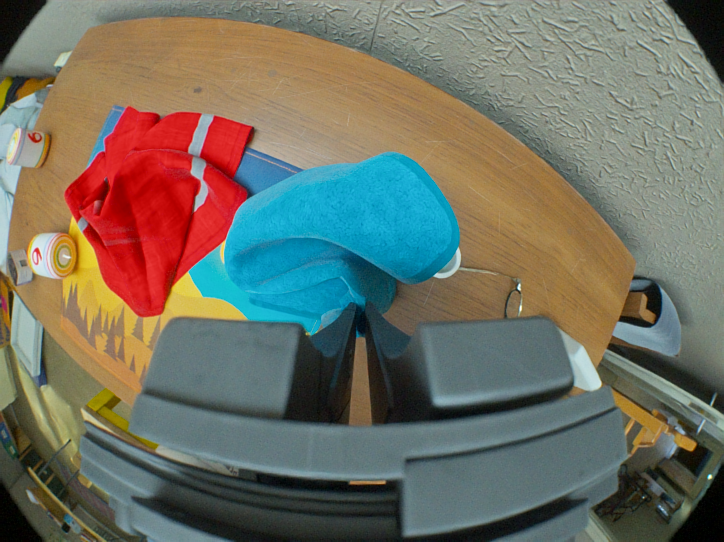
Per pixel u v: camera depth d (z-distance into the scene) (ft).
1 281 2.350
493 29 0.432
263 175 0.723
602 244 0.847
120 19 0.572
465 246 0.799
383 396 0.202
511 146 0.764
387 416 0.190
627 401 1.457
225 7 0.614
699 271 0.516
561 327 0.879
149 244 0.635
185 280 0.746
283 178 0.729
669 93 0.191
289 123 0.708
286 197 0.438
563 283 0.851
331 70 0.690
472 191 0.776
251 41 0.647
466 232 0.793
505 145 0.762
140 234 0.587
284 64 0.674
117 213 0.495
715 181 0.199
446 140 0.748
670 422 6.517
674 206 0.461
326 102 0.706
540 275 0.836
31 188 0.598
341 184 0.404
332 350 0.232
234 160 0.700
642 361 3.886
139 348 0.763
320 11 0.597
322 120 0.714
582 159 0.704
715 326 0.550
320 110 0.709
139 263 0.642
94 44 0.519
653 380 1.859
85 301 0.718
